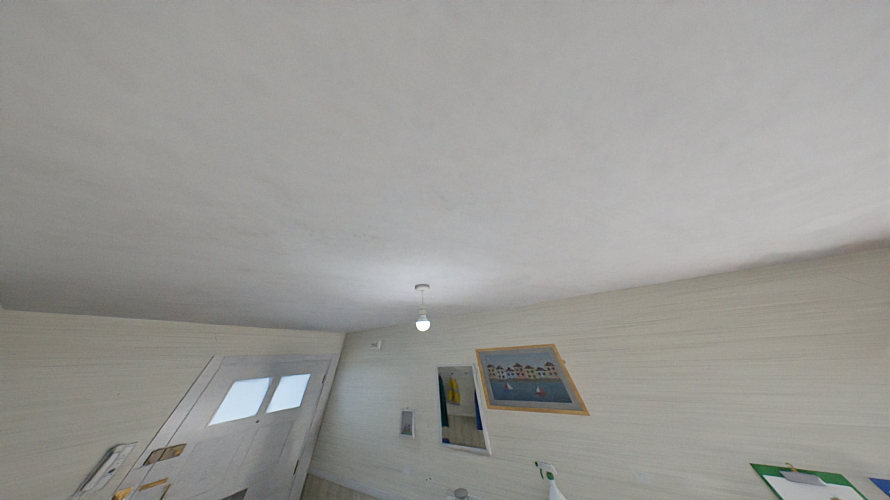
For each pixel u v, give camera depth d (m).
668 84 0.288
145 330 1.339
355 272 0.835
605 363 1.136
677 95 0.302
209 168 0.369
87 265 0.664
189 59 0.239
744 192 0.510
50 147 0.320
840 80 0.295
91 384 1.113
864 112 0.341
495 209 0.518
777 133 0.367
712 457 0.804
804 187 0.506
